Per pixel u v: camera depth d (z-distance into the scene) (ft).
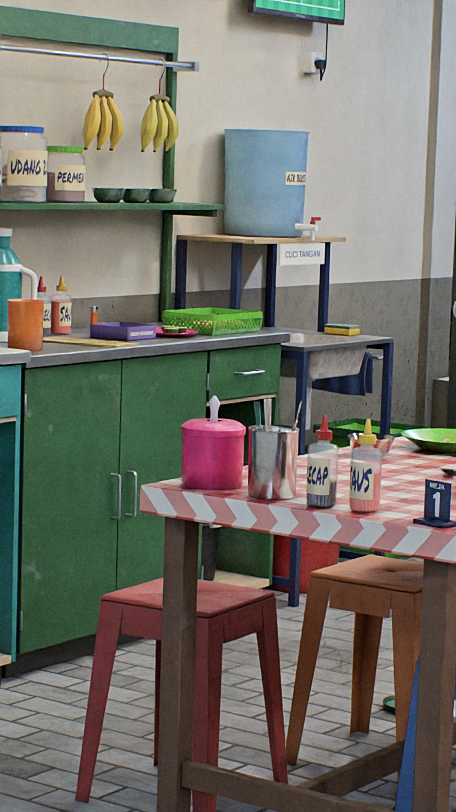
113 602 13.563
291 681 17.148
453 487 12.777
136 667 17.461
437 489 11.399
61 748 14.984
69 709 16.058
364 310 23.721
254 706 16.327
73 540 17.206
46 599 16.983
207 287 21.031
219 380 18.779
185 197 20.552
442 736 11.509
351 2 22.806
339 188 22.990
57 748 14.981
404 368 24.648
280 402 22.413
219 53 20.793
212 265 21.066
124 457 17.685
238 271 20.093
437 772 11.511
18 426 16.339
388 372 21.092
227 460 12.365
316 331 21.592
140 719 15.817
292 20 21.851
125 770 14.494
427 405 25.223
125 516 17.783
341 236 23.130
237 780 12.419
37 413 16.642
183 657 12.575
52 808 13.609
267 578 19.939
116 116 18.802
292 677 17.278
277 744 13.973
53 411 16.811
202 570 18.827
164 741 12.685
